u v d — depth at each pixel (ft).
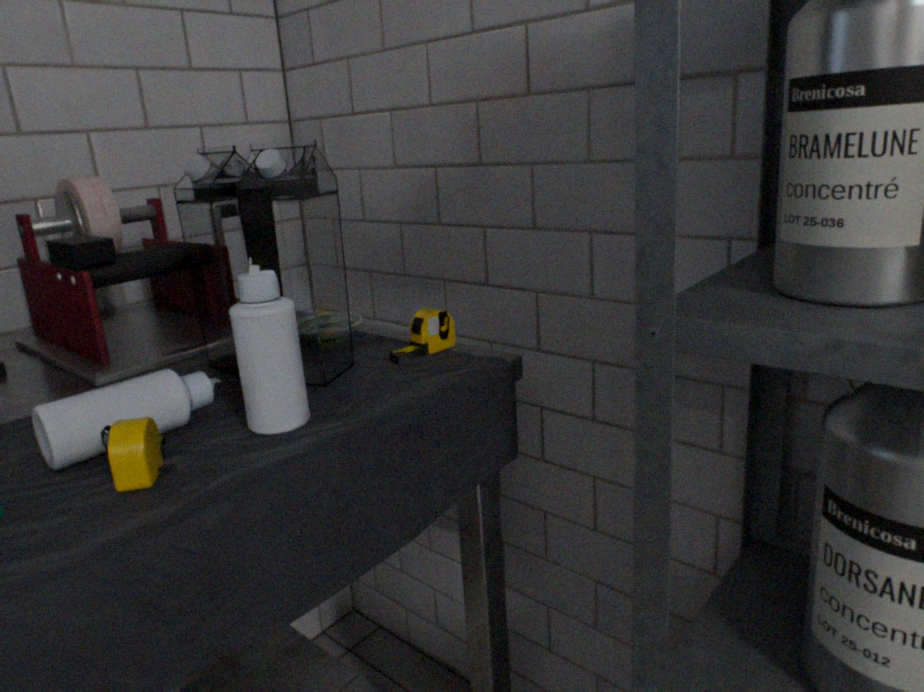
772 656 2.274
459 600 4.559
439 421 2.180
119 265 2.723
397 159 3.924
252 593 1.698
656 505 1.910
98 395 1.877
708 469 3.071
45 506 1.661
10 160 3.331
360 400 2.198
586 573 3.727
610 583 3.628
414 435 2.095
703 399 3.004
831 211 1.664
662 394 1.811
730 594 2.584
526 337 3.604
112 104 3.656
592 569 3.691
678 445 3.145
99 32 3.564
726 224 2.748
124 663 1.472
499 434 2.443
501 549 2.738
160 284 3.481
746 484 2.781
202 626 1.623
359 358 2.622
